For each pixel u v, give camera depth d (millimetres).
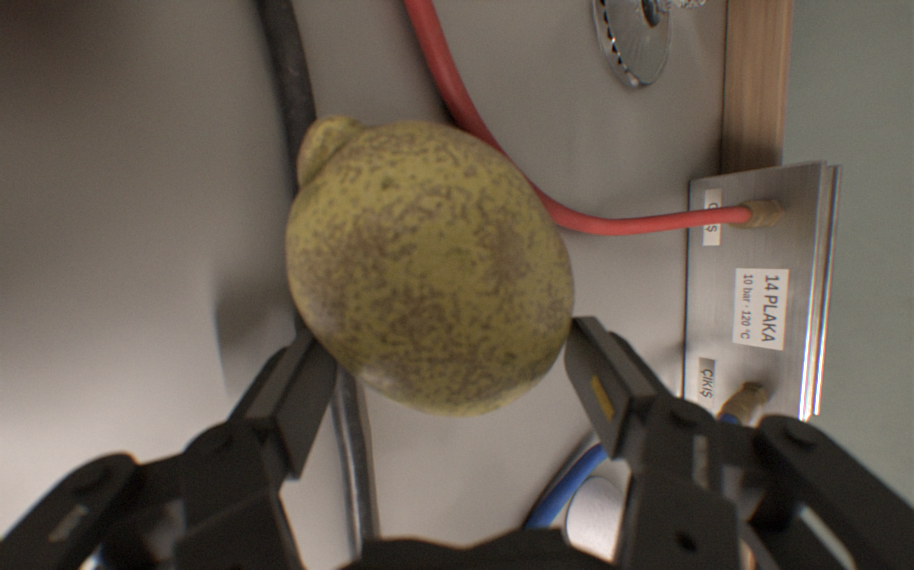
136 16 88
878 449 307
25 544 51
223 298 103
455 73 133
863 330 303
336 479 129
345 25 117
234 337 106
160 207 93
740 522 71
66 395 86
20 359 81
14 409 81
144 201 91
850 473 58
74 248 85
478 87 152
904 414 292
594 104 202
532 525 192
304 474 122
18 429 82
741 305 268
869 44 276
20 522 54
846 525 52
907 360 286
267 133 107
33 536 52
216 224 101
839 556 339
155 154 92
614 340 95
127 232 90
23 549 50
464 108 137
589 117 200
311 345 96
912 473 293
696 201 282
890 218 281
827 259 270
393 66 128
